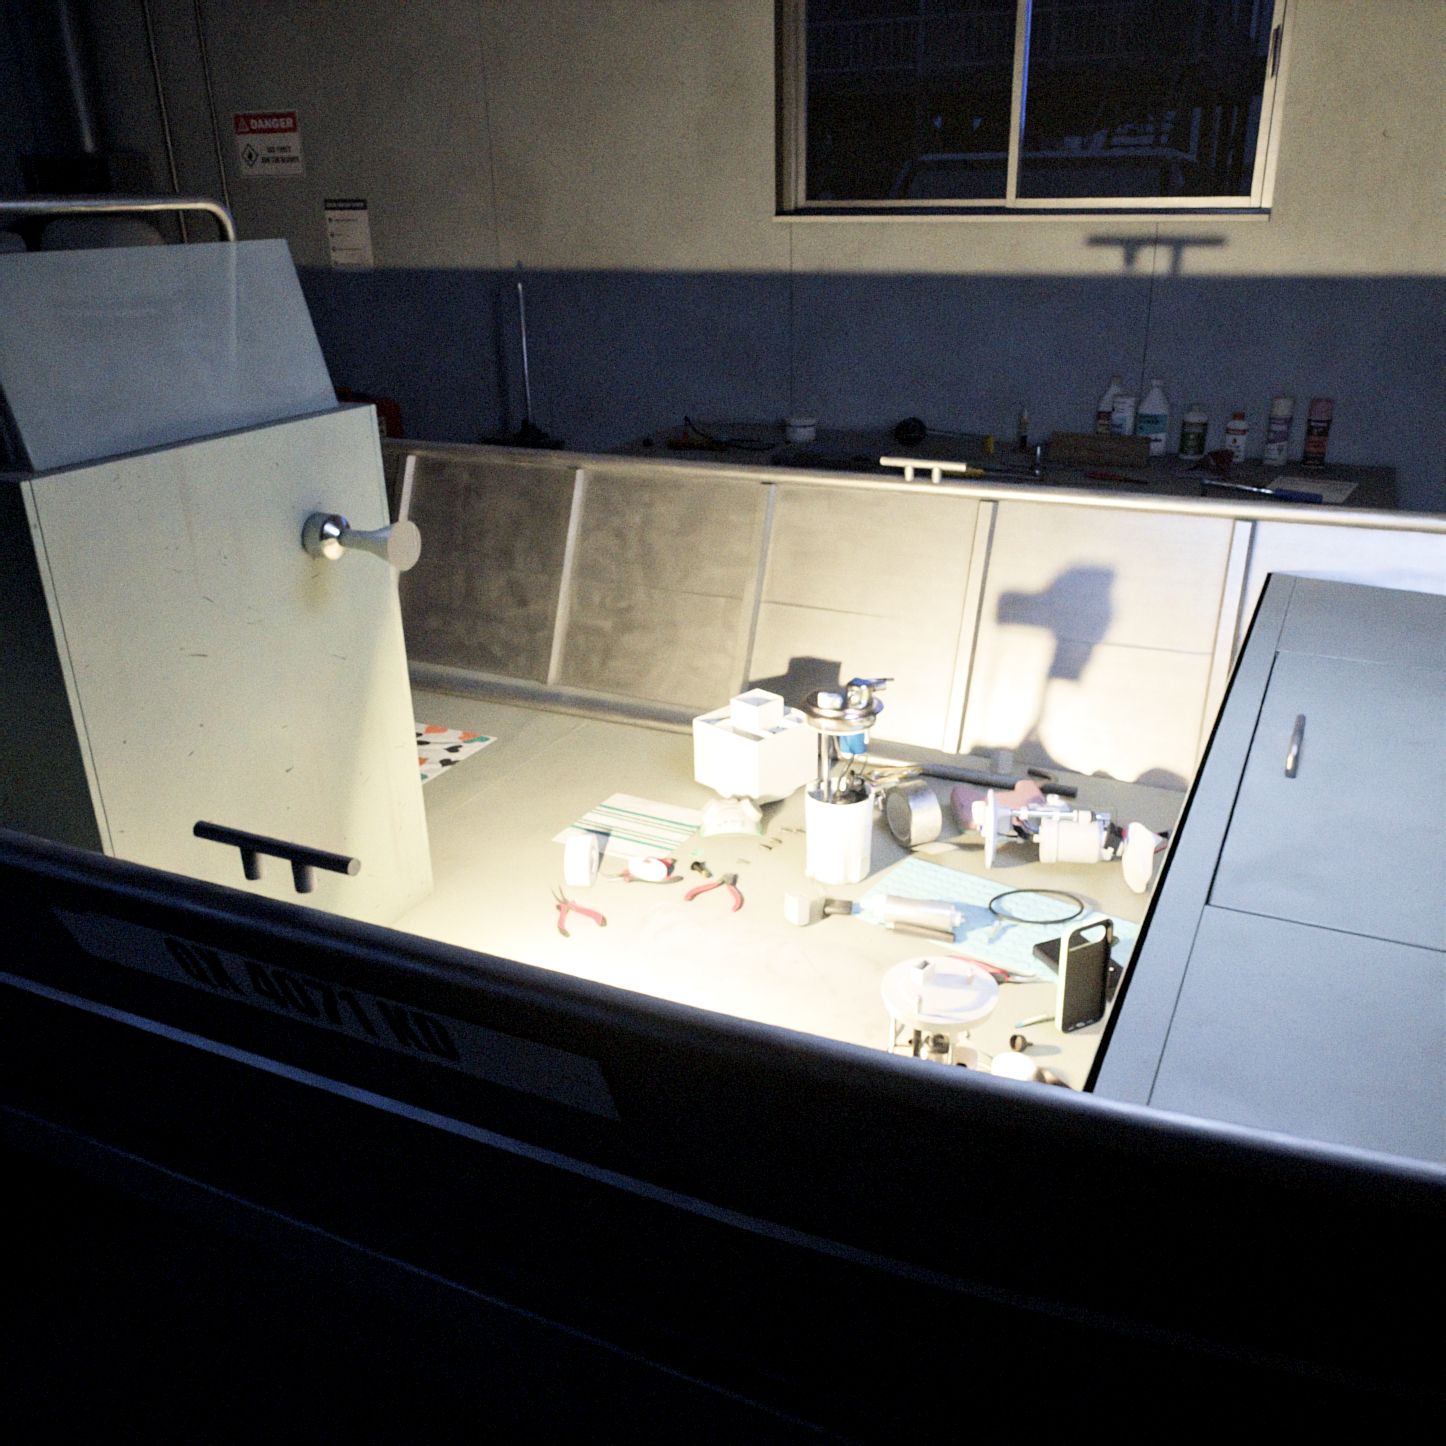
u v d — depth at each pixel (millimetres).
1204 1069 1017
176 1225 2322
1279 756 1565
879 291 4404
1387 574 2219
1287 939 1189
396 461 3102
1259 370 3990
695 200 4568
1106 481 3793
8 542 1351
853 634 2630
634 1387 1498
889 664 2598
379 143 5030
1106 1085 1000
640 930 1924
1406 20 3532
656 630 2811
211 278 5620
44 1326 2119
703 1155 1048
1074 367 4220
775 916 1970
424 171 4989
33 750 1460
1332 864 1317
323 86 5048
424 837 2005
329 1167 1478
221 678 1589
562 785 2411
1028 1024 1709
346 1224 1672
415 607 3069
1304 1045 1043
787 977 1812
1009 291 4223
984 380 4358
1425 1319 842
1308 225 3799
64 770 1448
